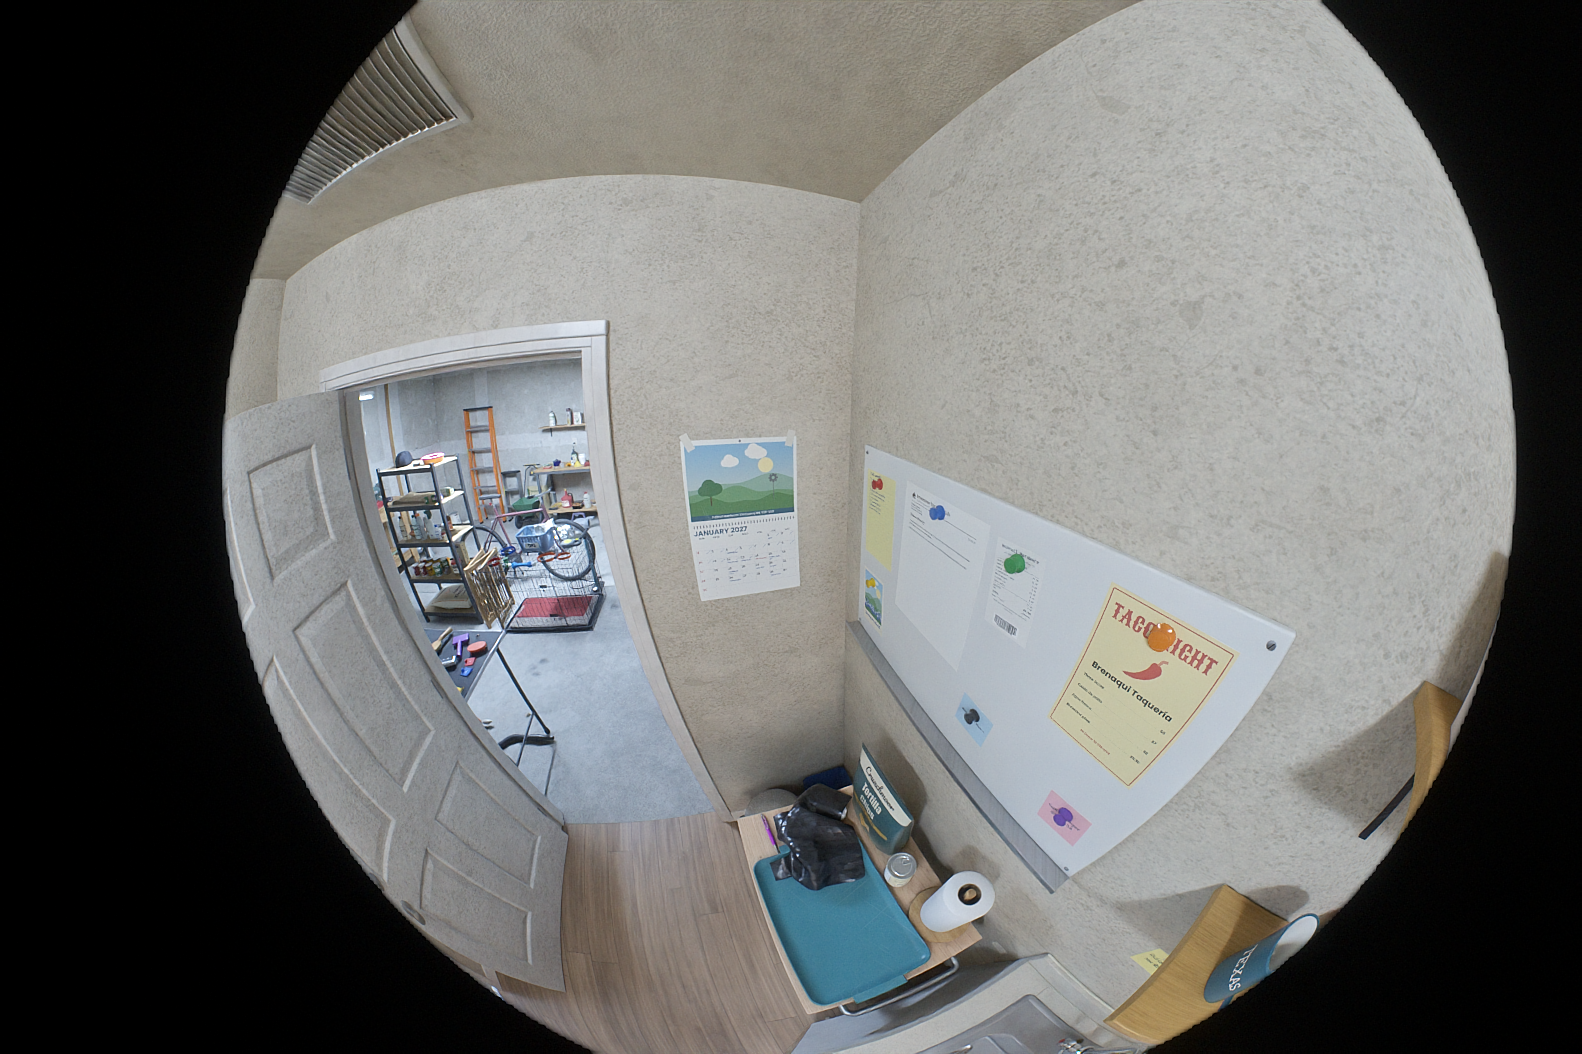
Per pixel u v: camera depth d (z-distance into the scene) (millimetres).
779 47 252
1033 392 370
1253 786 107
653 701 1651
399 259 248
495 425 3344
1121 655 258
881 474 711
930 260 518
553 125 269
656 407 662
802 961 251
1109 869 198
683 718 850
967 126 379
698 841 904
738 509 799
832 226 727
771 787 1102
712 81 297
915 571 611
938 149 449
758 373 747
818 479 877
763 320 721
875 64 292
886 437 707
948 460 527
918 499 589
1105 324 276
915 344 584
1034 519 367
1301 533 130
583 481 4197
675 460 707
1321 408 114
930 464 572
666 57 226
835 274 764
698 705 865
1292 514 137
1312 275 99
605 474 627
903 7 189
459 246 342
